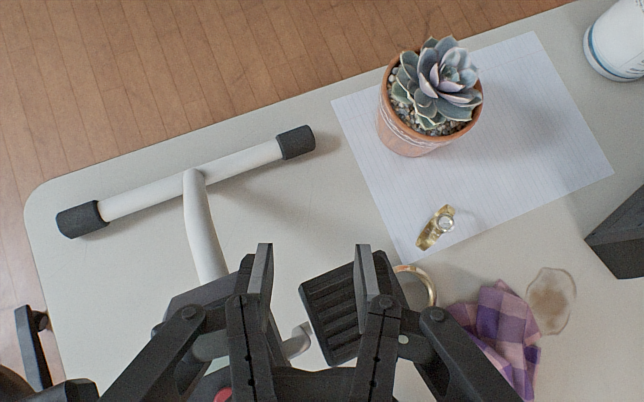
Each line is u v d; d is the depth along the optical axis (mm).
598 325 515
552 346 504
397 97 445
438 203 533
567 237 539
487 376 128
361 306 168
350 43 1427
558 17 623
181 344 137
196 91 1329
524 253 528
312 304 383
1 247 1160
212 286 281
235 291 168
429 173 542
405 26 1465
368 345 132
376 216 521
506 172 553
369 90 562
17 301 1131
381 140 539
